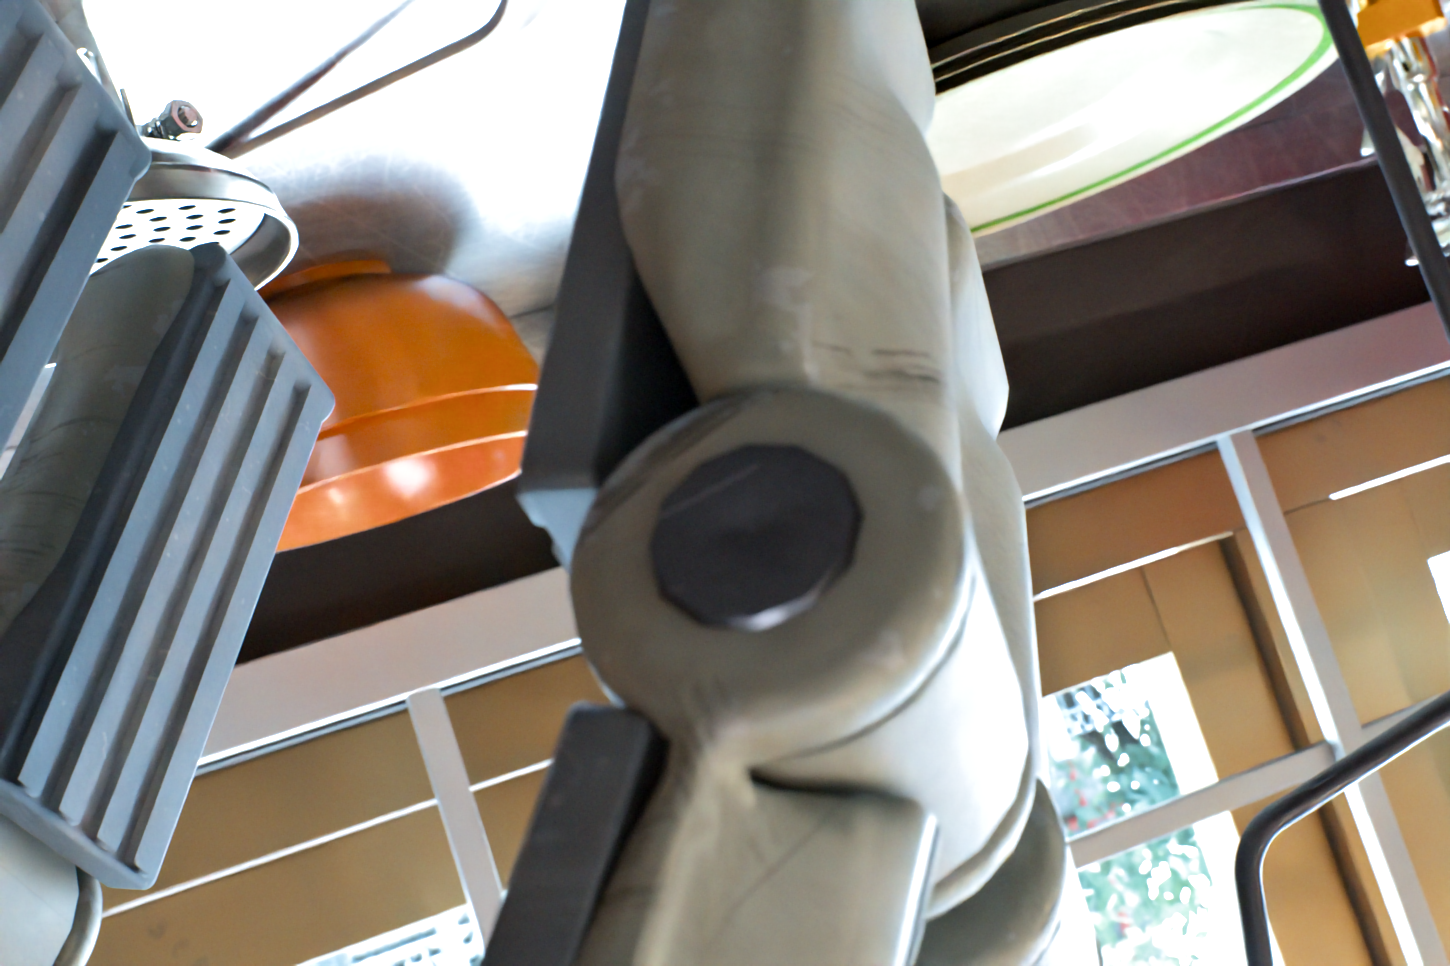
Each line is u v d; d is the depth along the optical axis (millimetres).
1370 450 869
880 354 77
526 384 514
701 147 80
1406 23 593
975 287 117
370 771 721
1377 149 306
